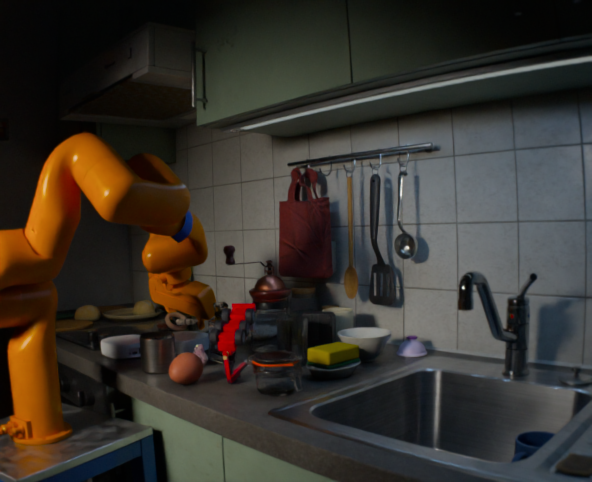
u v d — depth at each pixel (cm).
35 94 205.4
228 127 137.0
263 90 117.5
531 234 106.1
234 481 92.0
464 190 117.5
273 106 117.8
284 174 160.6
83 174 85.7
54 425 99.1
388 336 115.7
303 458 73.0
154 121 187.0
